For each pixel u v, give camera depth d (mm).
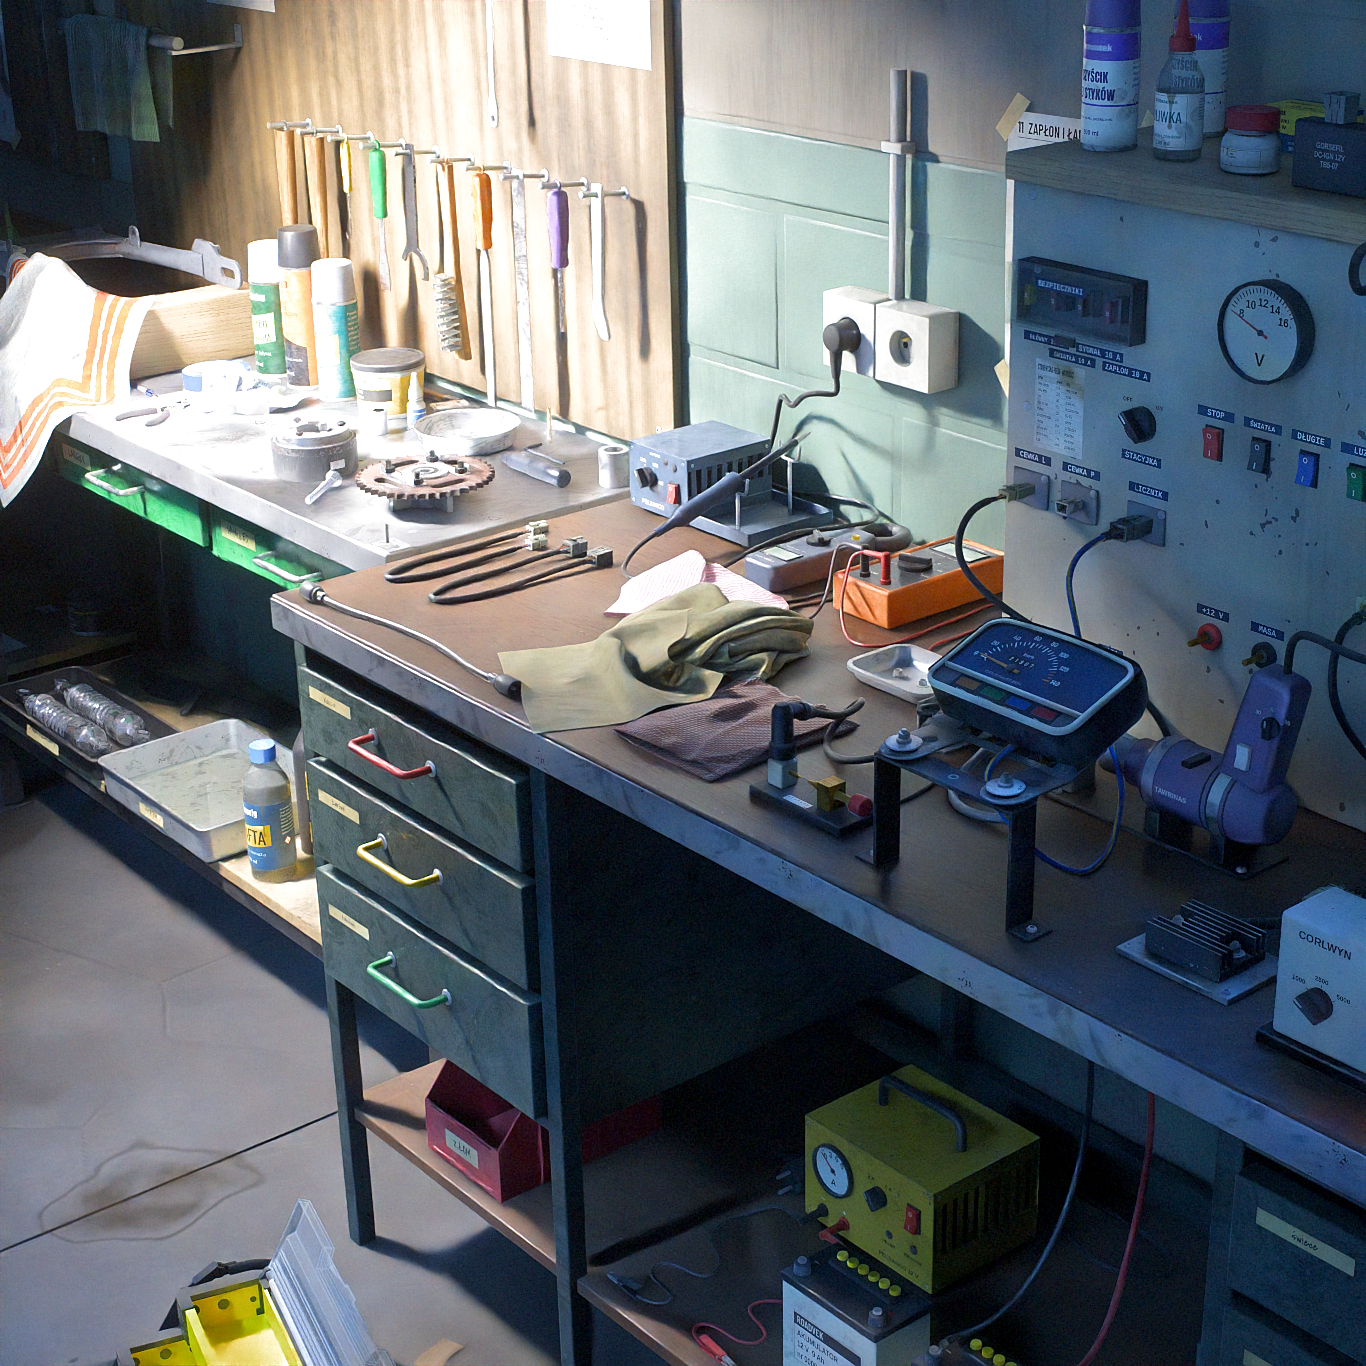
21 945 3703
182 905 3816
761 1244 2616
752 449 2839
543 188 3001
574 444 3176
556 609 2577
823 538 2647
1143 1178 2195
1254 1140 1672
